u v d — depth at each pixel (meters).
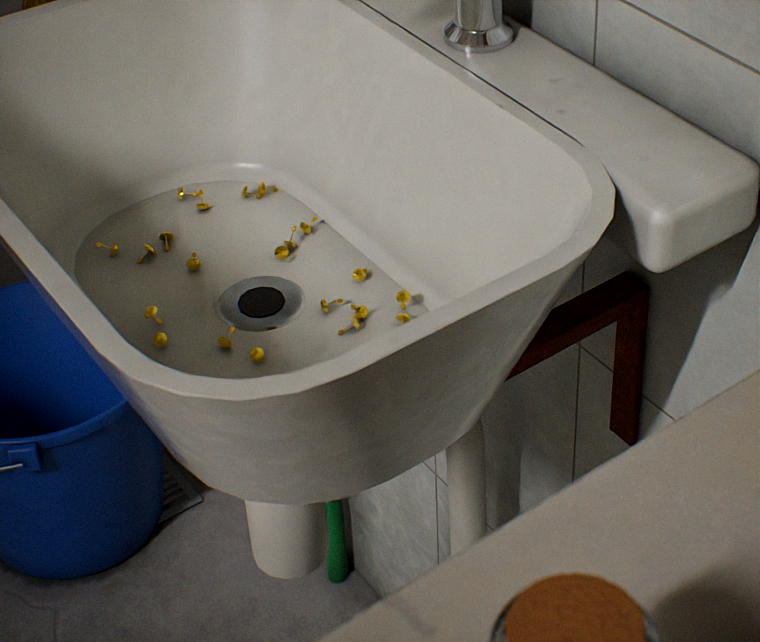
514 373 0.911
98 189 1.017
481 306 0.711
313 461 0.739
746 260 0.874
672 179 0.805
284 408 0.672
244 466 0.741
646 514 0.596
